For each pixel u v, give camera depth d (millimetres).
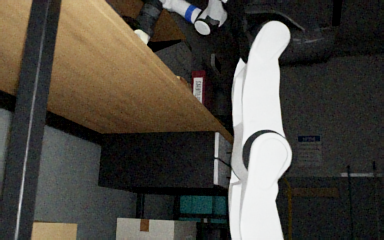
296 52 1188
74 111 1648
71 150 1906
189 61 3798
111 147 2027
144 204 2702
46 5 721
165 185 1889
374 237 5205
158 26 2537
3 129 1480
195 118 1673
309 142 5767
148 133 1981
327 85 5884
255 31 1170
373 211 5285
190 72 3817
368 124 5572
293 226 5564
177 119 1703
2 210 644
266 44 1120
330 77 5897
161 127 1866
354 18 4949
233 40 5766
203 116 1635
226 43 5528
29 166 660
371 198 5332
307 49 1193
